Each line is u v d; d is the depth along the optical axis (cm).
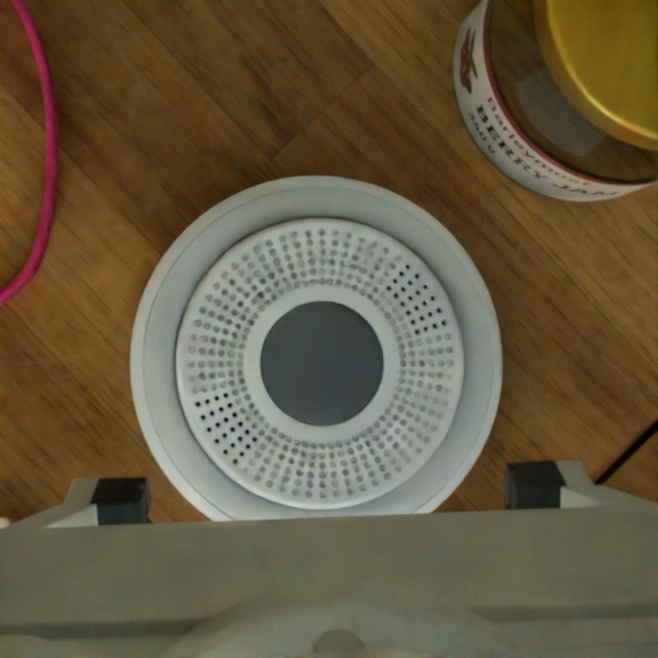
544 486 27.4
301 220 38.6
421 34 41.6
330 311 38.6
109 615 20.7
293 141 41.1
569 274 42.0
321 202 39.1
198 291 38.2
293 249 38.5
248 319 38.3
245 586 21.5
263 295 38.5
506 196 41.8
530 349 41.8
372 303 38.7
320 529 23.4
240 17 41.0
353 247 38.7
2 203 40.2
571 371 41.9
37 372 40.2
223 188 40.9
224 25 40.9
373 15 41.4
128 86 40.6
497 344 39.7
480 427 39.5
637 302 42.2
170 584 21.6
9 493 40.1
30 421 40.2
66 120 40.4
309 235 38.7
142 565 22.3
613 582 21.2
